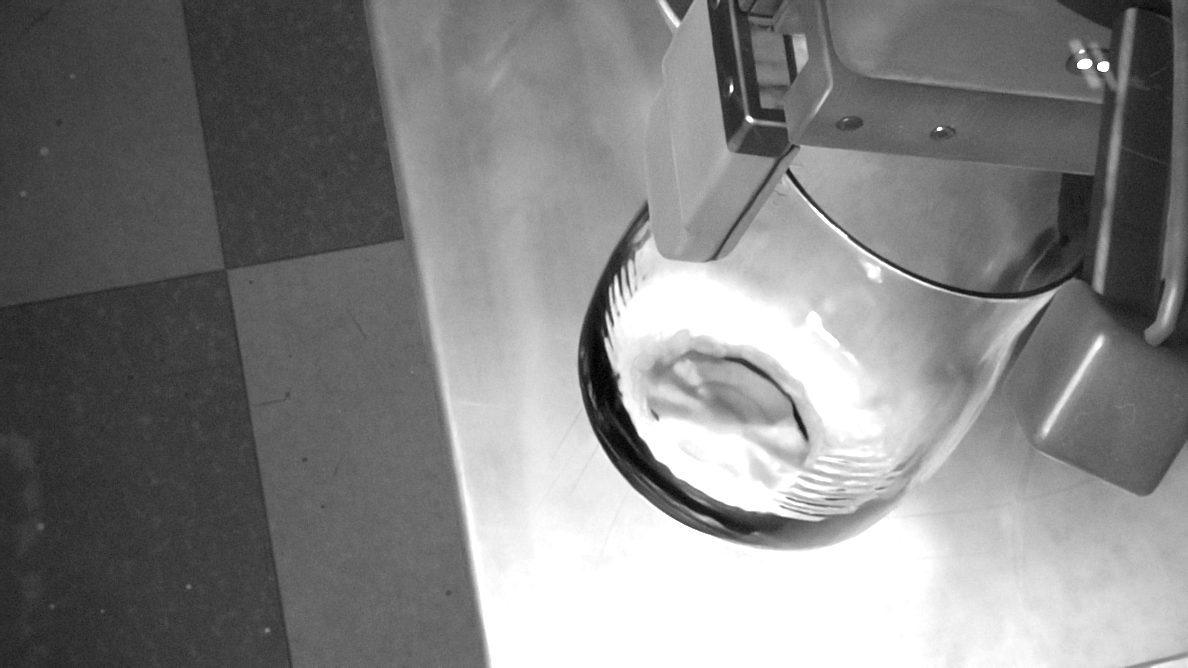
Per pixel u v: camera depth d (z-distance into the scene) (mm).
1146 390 540
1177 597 926
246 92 2091
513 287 946
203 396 2045
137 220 2071
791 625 924
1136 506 932
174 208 2073
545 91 960
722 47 628
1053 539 930
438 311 945
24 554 2021
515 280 947
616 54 963
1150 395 540
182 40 2099
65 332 2054
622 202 952
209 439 2038
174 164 2079
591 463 934
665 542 929
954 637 923
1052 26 585
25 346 2052
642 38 964
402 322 2056
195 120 2086
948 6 578
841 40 592
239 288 2061
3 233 2068
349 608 2014
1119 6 572
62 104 2088
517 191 953
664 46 963
